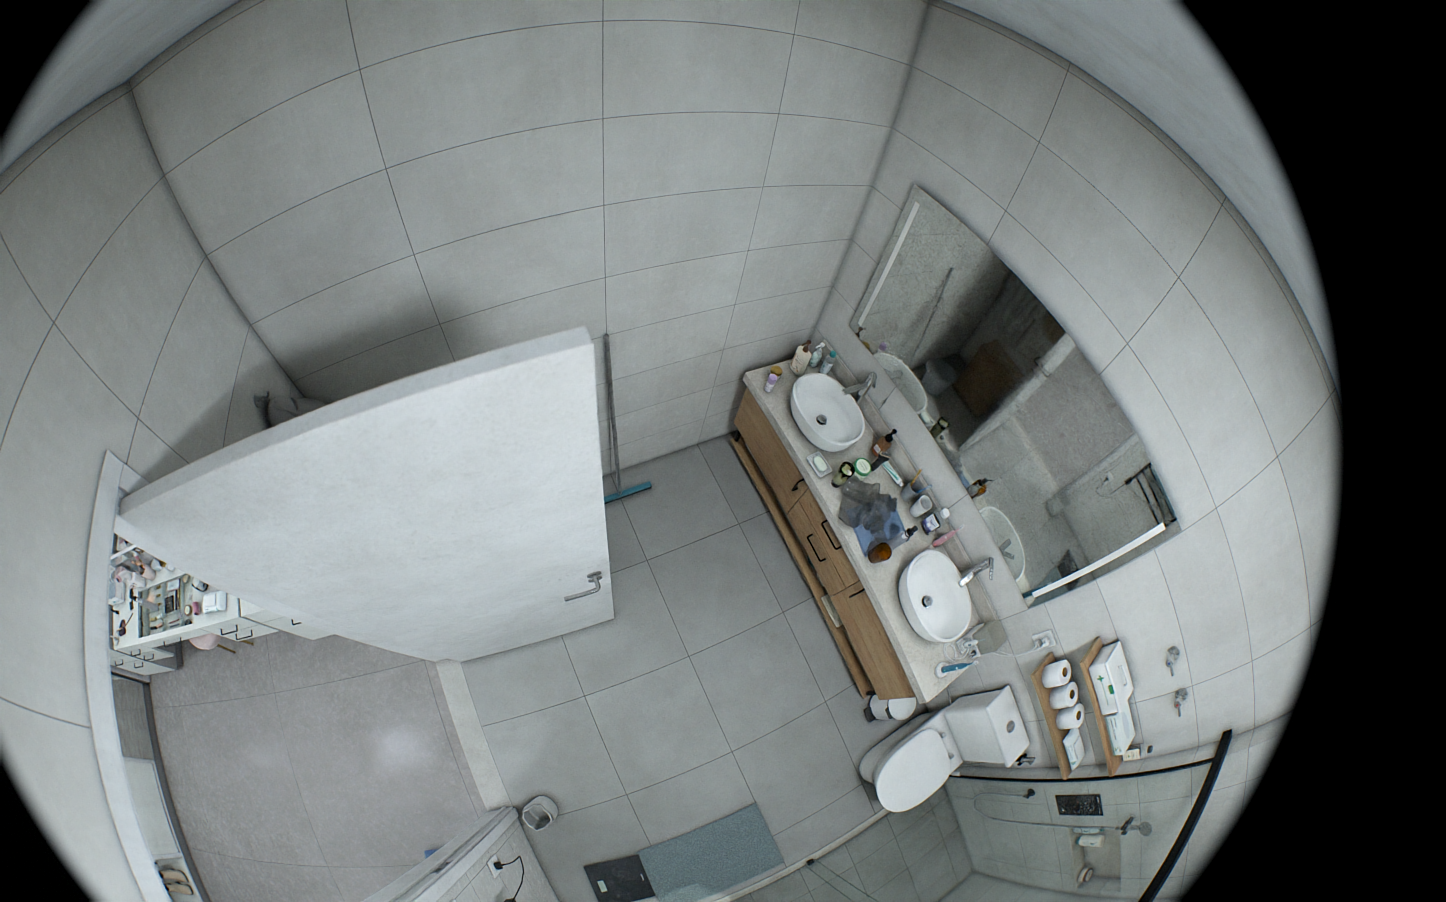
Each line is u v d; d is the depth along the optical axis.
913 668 1.502
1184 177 0.302
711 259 1.643
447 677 2.153
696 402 2.512
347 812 1.632
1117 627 0.850
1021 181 0.884
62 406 0.272
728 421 2.861
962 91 0.895
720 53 0.920
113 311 0.410
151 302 0.541
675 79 0.969
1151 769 0.466
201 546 0.566
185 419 0.663
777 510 2.566
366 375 1.438
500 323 1.527
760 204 1.476
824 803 1.817
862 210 1.648
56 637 0.169
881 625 1.708
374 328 1.297
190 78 0.367
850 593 1.905
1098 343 0.836
